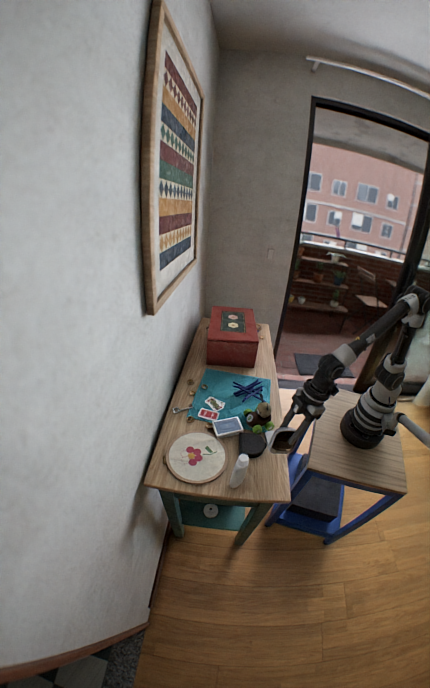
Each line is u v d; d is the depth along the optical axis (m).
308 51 0.717
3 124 0.110
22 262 0.181
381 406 0.651
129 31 0.190
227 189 1.259
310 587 0.731
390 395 0.629
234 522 0.887
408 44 0.419
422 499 1.038
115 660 0.405
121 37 0.184
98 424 0.360
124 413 0.467
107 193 0.302
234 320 1.087
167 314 0.733
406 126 0.888
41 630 0.131
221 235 1.408
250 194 1.260
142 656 0.443
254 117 1.017
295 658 0.444
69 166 0.209
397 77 0.690
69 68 0.142
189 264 0.884
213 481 0.576
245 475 0.595
